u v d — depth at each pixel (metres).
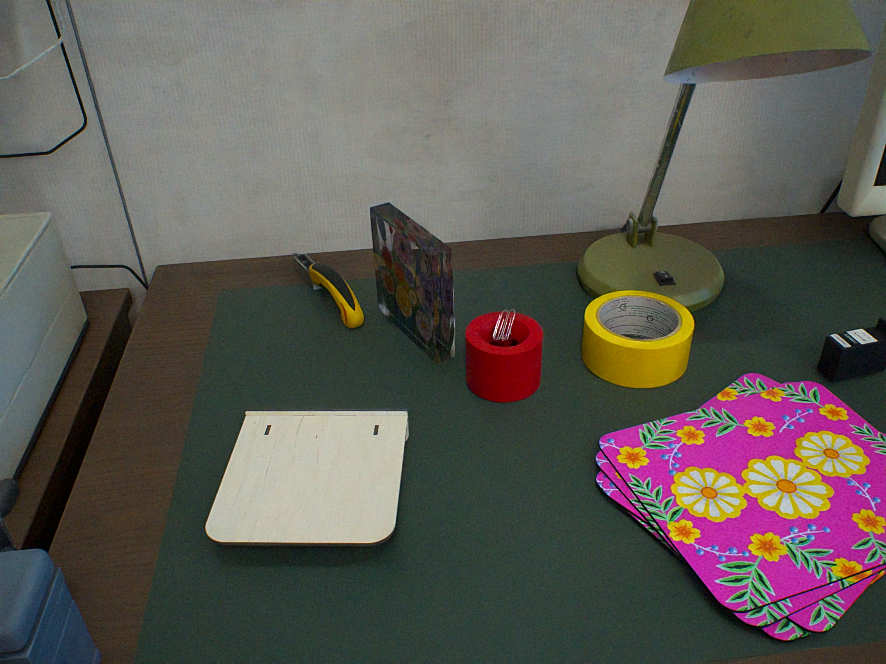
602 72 0.969
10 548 0.502
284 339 0.871
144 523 0.656
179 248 1.034
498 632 0.563
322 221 1.036
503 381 0.755
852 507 0.629
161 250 1.033
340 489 0.633
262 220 1.026
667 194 1.071
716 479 0.658
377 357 0.839
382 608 0.582
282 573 0.610
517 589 0.592
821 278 0.946
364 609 0.581
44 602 0.482
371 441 0.678
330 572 0.610
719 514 0.626
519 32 0.931
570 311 0.902
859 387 0.776
